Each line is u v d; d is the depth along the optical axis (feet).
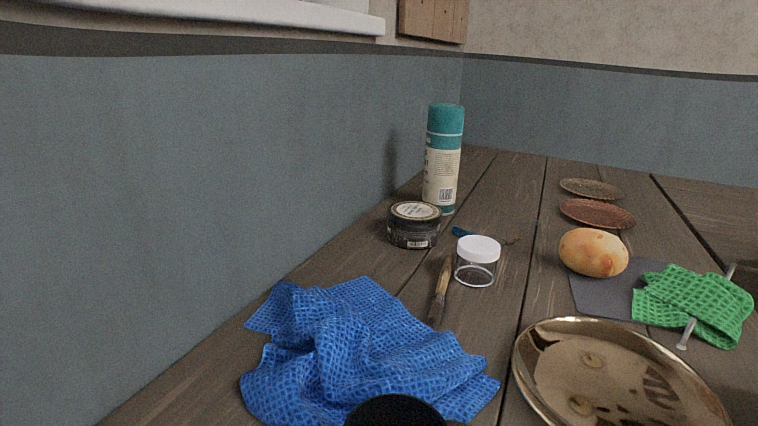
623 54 3.412
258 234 1.502
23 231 0.754
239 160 1.328
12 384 0.789
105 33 0.826
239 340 1.292
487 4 3.733
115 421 0.963
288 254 1.722
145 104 0.954
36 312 0.802
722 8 3.024
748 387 1.167
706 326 1.394
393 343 1.309
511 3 3.643
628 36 3.346
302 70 1.556
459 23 3.376
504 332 1.399
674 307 1.461
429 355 1.189
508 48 3.803
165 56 0.978
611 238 1.650
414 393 0.993
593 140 3.774
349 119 2.009
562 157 3.954
